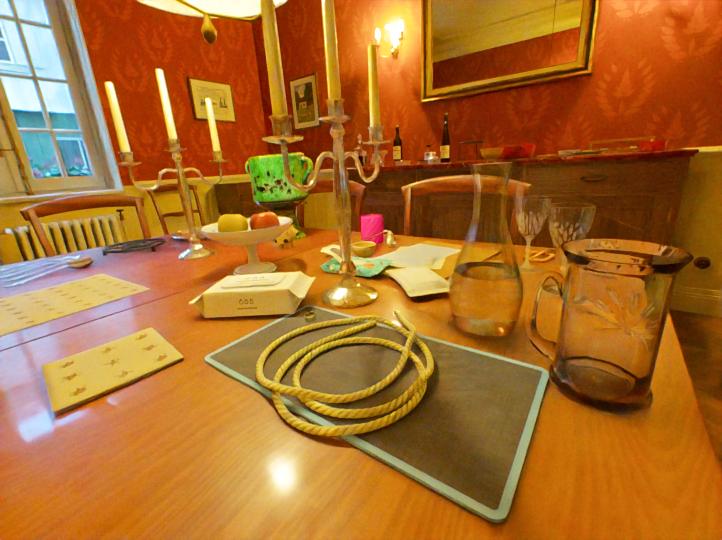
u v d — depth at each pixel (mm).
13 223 2320
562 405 338
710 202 1885
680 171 1533
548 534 224
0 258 2207
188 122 3176
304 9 3131
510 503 242
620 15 1899
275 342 473
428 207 2329
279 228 773
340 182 578
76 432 343
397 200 2462
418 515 241
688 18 1752
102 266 1007
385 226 2591
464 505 244
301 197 1176
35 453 319
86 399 389
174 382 416
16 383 435
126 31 2699
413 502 251
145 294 739
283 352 461
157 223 3064
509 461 275
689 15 1747
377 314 569
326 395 351
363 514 244
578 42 2020
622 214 1706
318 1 3021
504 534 226
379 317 512
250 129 3721
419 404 346
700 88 1793
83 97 2702
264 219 785
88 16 2501
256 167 1117
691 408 324
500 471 267
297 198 1163
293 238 1089
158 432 336
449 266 786
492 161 1982
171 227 3171
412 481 267
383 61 2808
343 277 633
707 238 1932
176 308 649
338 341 465
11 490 282
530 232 1982
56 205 1423
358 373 404
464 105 2522
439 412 333
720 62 1728
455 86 2503
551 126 2233
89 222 2548
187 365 451
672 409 324
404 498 254
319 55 3169
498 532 227
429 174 2260
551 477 263
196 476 284
